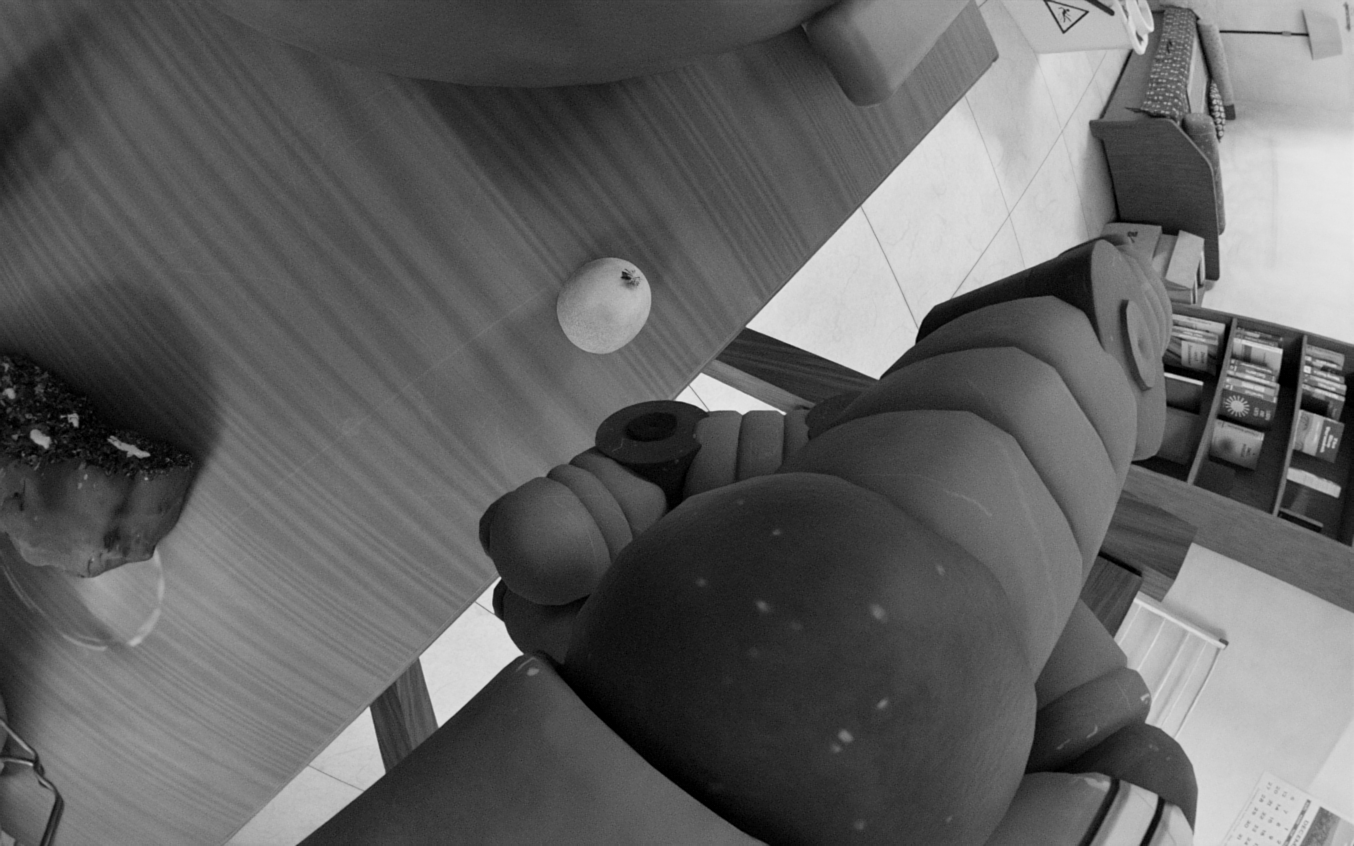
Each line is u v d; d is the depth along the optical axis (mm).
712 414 66
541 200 158
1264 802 442
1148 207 1668
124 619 122
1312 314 1056
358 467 152
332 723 163
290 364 137
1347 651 460
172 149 107
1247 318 1131
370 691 167
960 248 1377
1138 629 1123
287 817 890
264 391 135
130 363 114
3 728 80
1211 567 1039
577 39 84
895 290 1287
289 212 128
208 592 136
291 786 885
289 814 891
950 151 1285
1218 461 1191
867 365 1297
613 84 158
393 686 332
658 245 178
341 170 131
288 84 118
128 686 124
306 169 127
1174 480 1101
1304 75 1193
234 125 114
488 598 1001
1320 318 1013
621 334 152
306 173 127
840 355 1247
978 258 1426
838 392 298
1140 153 1537
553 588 53
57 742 105
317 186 129
